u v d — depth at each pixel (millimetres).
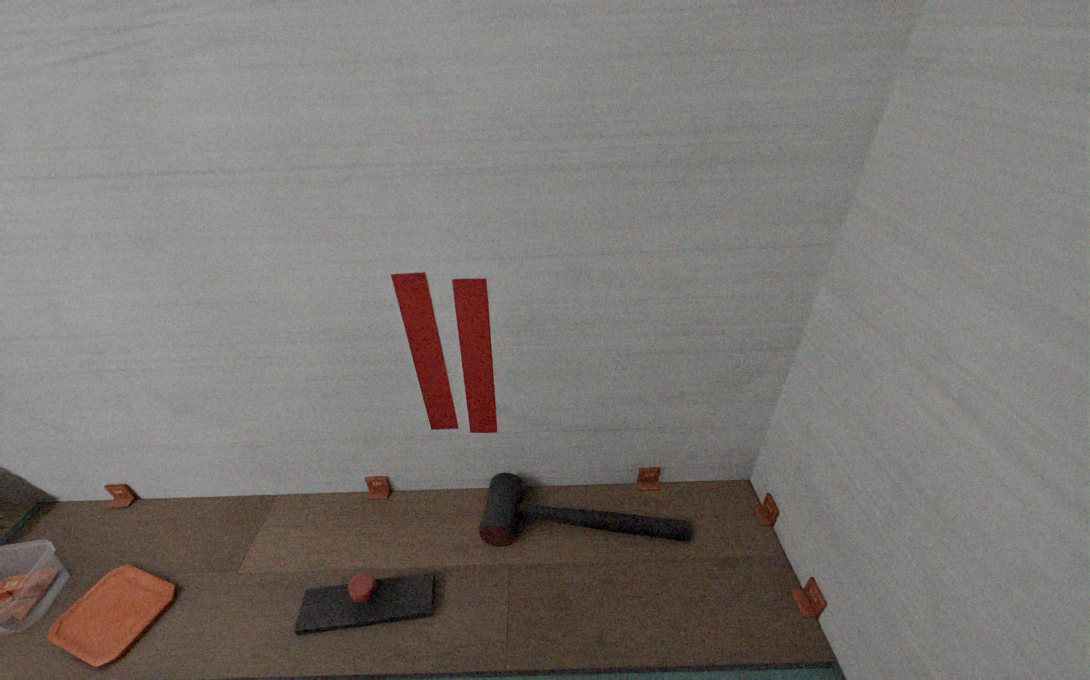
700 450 843
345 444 824
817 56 491
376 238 602
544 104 514
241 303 656
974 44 414
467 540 801
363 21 469
